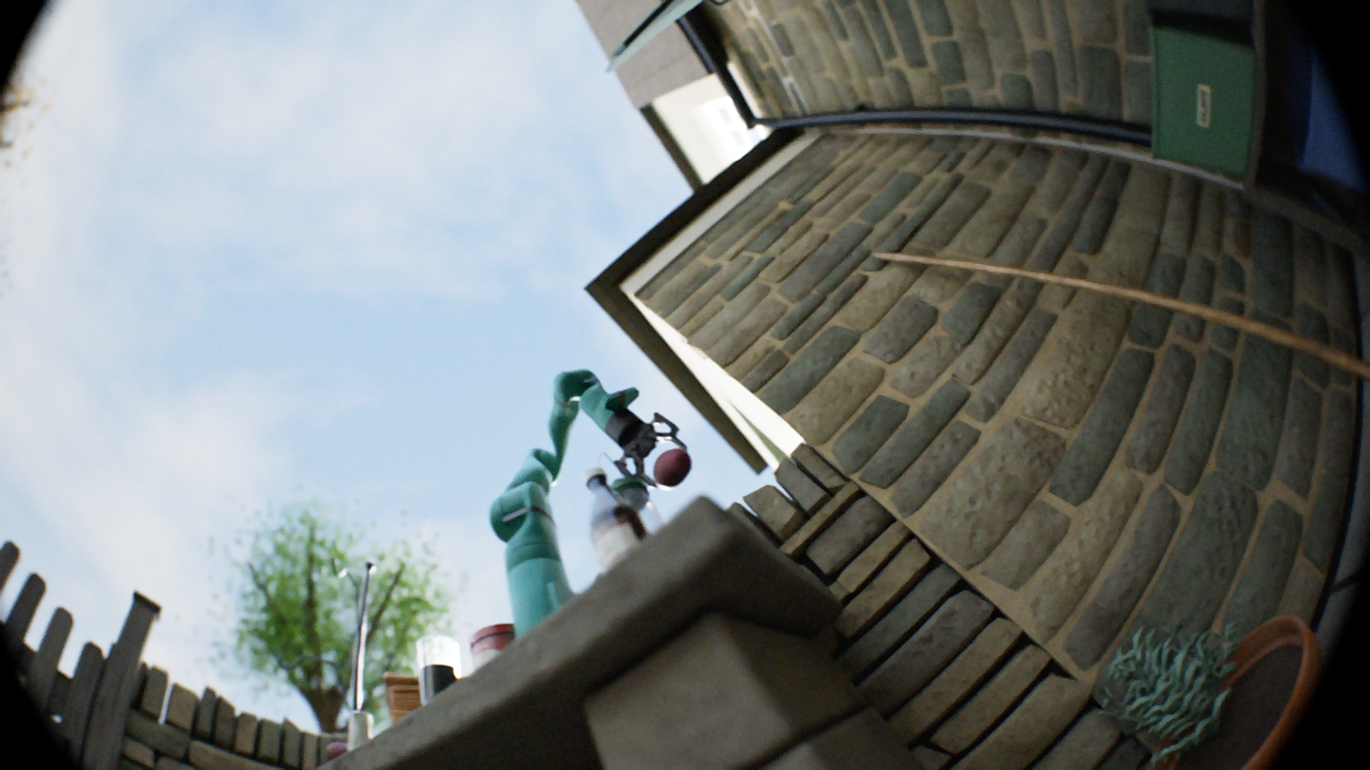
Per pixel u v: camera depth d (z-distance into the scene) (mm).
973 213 959
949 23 883
